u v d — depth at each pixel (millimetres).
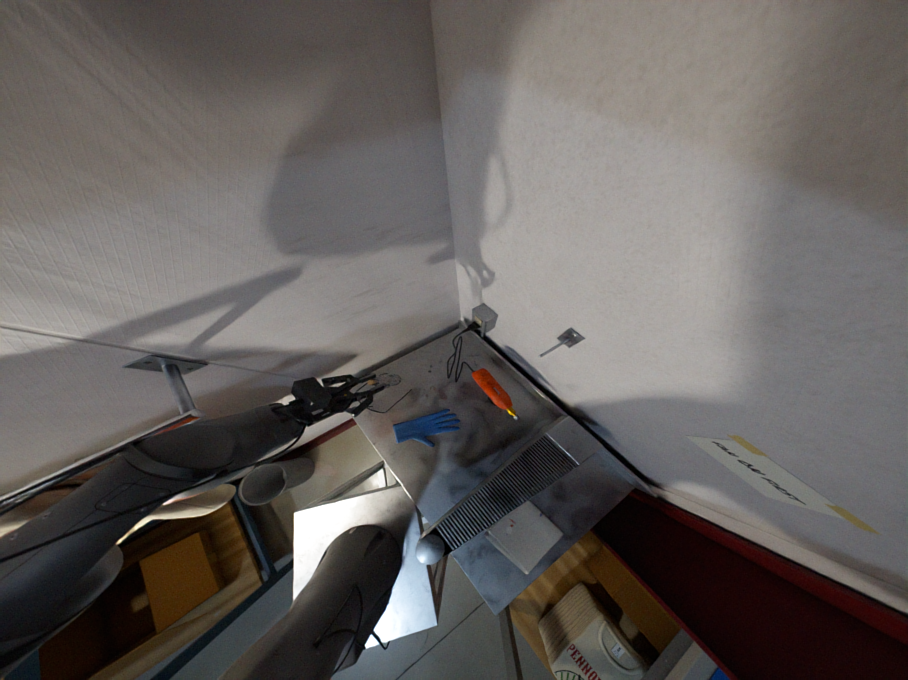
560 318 443
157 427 363
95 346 330
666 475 589
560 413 772
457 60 244
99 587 249
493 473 604
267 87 217
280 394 738
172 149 219
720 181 167
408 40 239
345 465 1468
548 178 262
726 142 153
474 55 229
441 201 431
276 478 1388
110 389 402
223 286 353
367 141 293
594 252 286
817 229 151
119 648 967
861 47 106
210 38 183
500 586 627
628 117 179
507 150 275
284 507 1361
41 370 320
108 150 201
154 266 287
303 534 702
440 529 533
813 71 117
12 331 269
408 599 641
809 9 108
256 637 1121
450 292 756
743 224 174
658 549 678
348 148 289
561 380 661
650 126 174
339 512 729
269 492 1284
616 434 642
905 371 166
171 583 931
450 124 311
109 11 156
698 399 329
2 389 315
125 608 1021
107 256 258
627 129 184
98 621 990
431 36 245
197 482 284
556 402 847
